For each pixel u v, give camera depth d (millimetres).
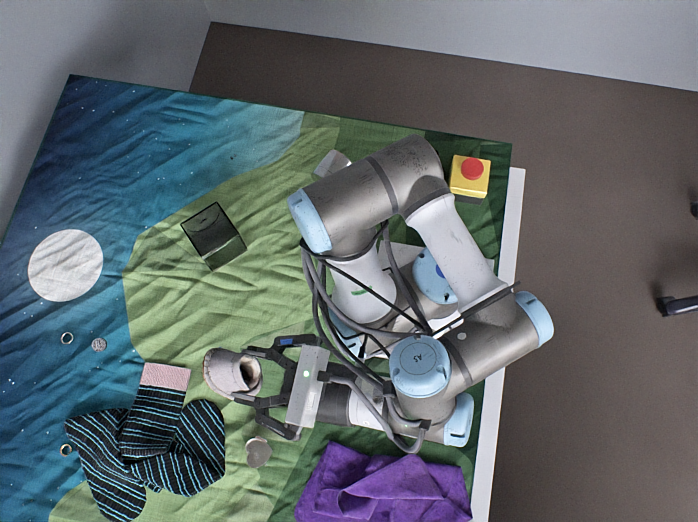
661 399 1701
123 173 1126
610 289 1811
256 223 1091
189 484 921
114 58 1516
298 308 1038
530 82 2059
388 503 924
